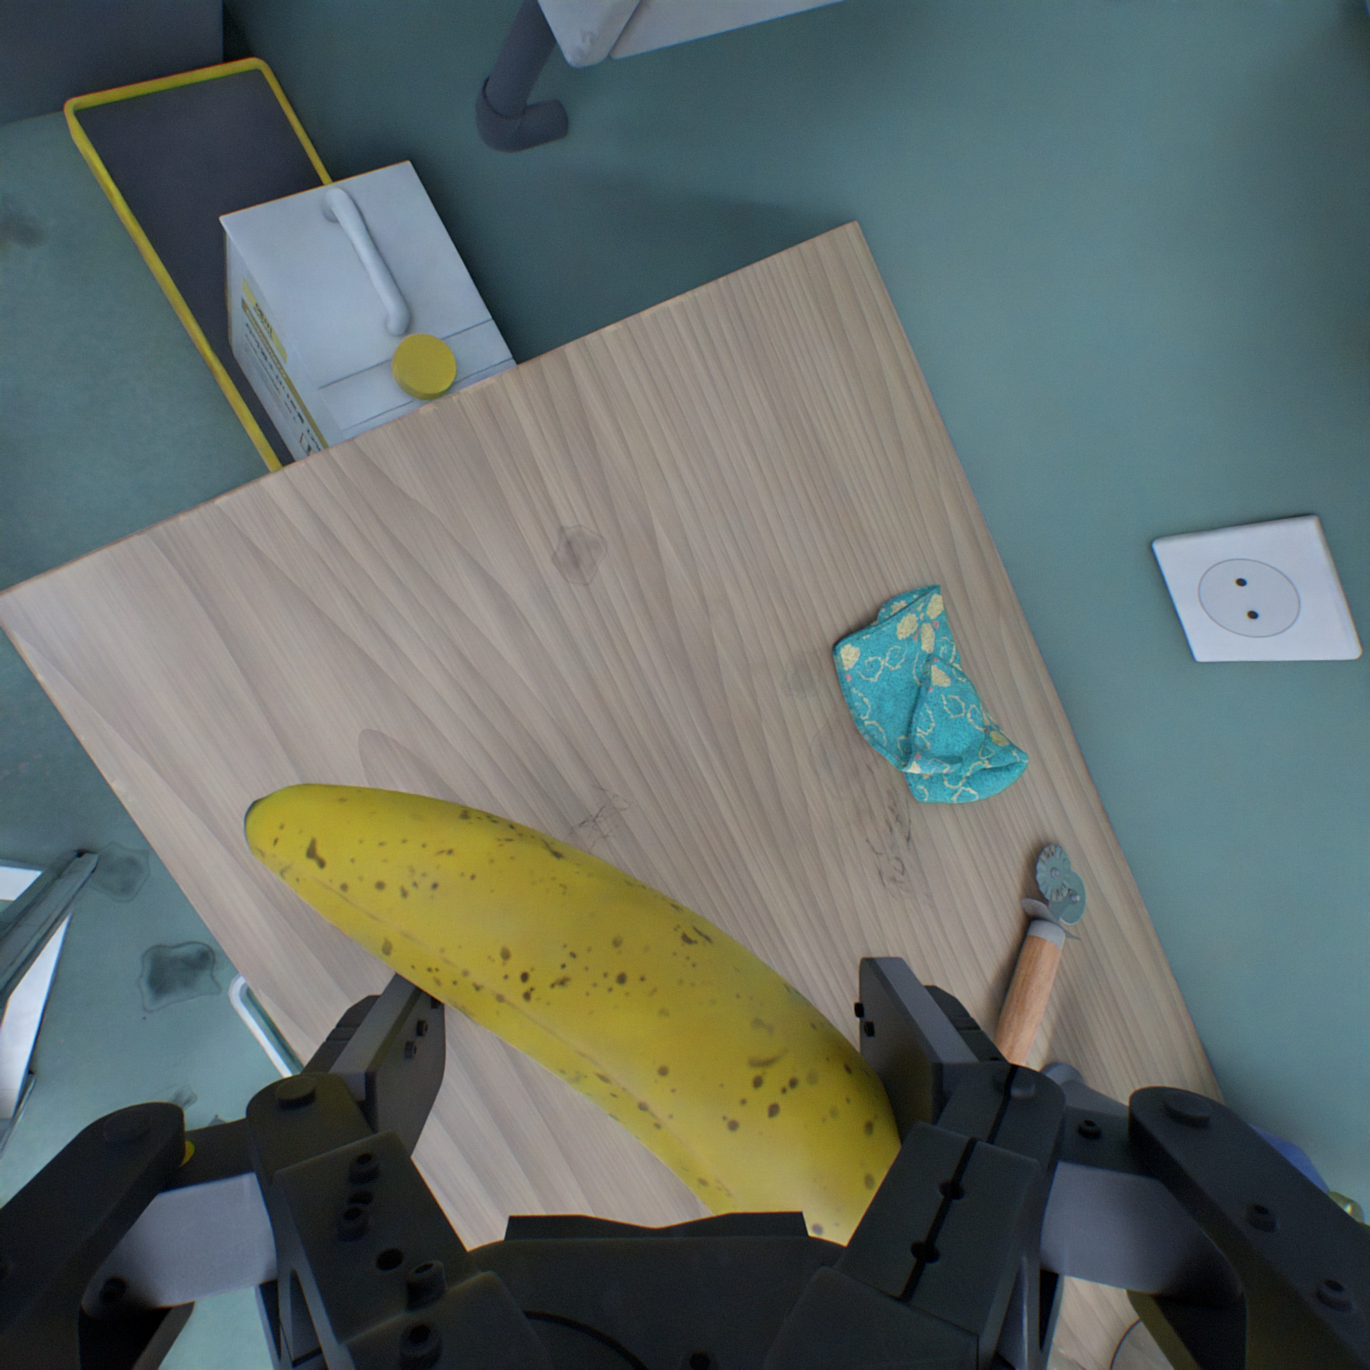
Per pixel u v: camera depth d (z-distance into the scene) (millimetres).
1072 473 512
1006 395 521
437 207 991
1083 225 434
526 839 136
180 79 1100
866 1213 75
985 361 520
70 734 1071
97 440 1095
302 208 854
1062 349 477
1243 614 464
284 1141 96
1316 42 328
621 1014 121
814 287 520
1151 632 524
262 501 375
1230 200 378
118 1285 92
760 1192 118
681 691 467
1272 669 474
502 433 426
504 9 711
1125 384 459
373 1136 89
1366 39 317
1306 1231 78
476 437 420
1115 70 387
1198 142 376
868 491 534
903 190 505
